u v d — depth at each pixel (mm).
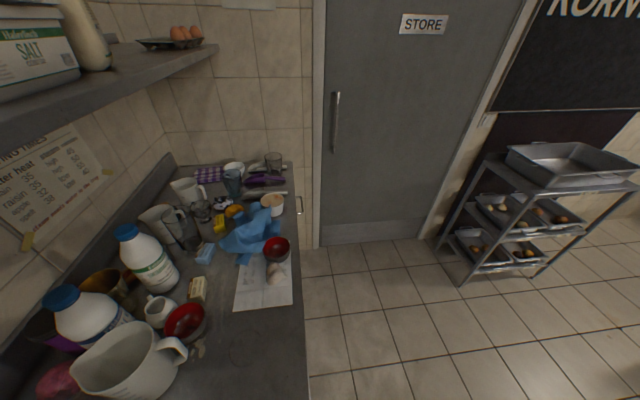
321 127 1221
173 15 867
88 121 708
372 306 1516
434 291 1608
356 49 1020
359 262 1792
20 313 504
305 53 1003
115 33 832
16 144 212
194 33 788
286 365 517
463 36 1044
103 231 714
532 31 1047
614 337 1389
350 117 1218
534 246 1623
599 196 1960
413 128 1310
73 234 636
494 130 1377
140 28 878
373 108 1204
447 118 1298
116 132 819
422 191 1643
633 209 2162
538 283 1672
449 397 1152
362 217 1735
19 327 490
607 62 1187
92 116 723
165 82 1003
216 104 1088
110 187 775
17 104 242
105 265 709
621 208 2124
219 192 1031
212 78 1017
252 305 623
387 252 1874
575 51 1130
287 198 1004
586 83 1247
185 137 1169
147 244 562
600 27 1074
